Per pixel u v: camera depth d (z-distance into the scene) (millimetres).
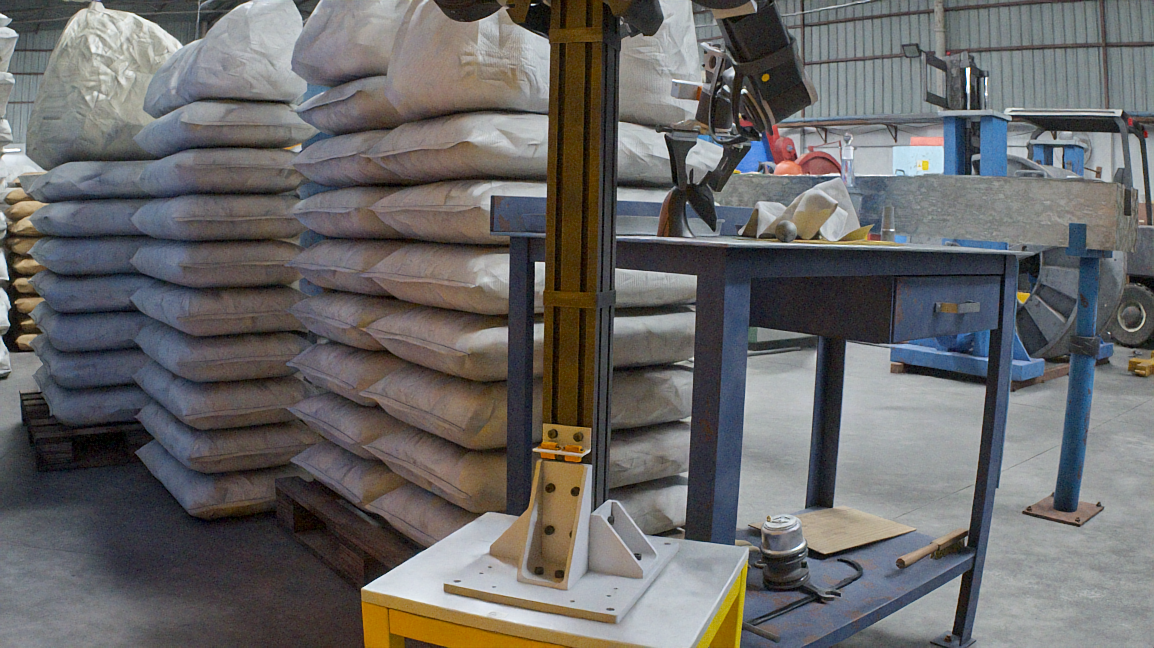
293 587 2075
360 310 2129
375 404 2186
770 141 13673
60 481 2736
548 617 907
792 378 5261
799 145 16133
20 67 19453
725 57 1174
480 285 1674
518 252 1488
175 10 20487
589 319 984
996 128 4978
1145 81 11062
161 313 2530
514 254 1497
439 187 1822
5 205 7974
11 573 1934
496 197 1485
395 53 1869
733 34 974
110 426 2975
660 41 1945
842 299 1488
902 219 2976
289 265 2377
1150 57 10943
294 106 2519
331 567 2195
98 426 2957
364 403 2171
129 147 2953
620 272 1900
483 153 1685
